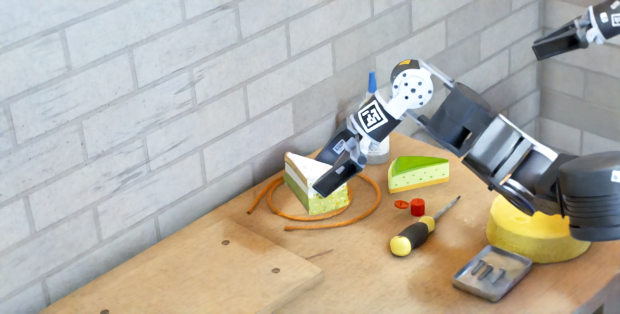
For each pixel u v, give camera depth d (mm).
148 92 1855
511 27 2580
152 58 1840
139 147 1875
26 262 1776
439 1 2355
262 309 1738
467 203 1983
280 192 2056
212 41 1925
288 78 2089
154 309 1753
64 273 1838
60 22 1692
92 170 1818
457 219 1942
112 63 1784
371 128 1645
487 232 1887
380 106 1638
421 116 1649
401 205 1951
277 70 2062
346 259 1863
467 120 1603
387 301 1760
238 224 1941
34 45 1671
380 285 1797
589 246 1850
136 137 1864
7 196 1714
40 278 1806
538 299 1740
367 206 1996
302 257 1877
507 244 1832
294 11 2049
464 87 1632
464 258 1844
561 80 2697
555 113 2747
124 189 1878
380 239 1906
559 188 1447
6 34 1632
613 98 2616
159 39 1839
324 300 1773
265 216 1991
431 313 1728
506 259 1827
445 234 1906
